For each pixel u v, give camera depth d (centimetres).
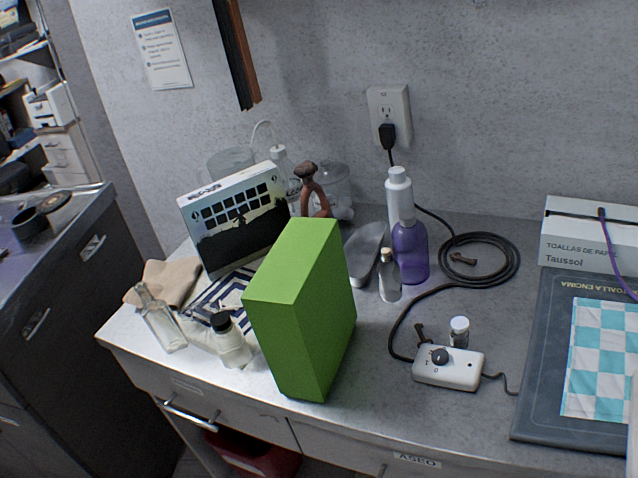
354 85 93.6
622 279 68.4
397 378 68.0
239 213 91.8
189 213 86.7
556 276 75.5
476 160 91.4
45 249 100.5
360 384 68.5
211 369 76.2
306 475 127.3
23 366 90.1
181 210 85.7
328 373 66.8
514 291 77.1
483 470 58.2
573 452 50.8
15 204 132.6
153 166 136.4
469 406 61.2
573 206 81.3
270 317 57.8
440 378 63.7
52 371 99.0
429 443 58.0
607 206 79.0
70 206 120.2
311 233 65.9
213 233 90.9
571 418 53.5
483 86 81.8
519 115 81.8
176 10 100.1
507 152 87.3
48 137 253.9
